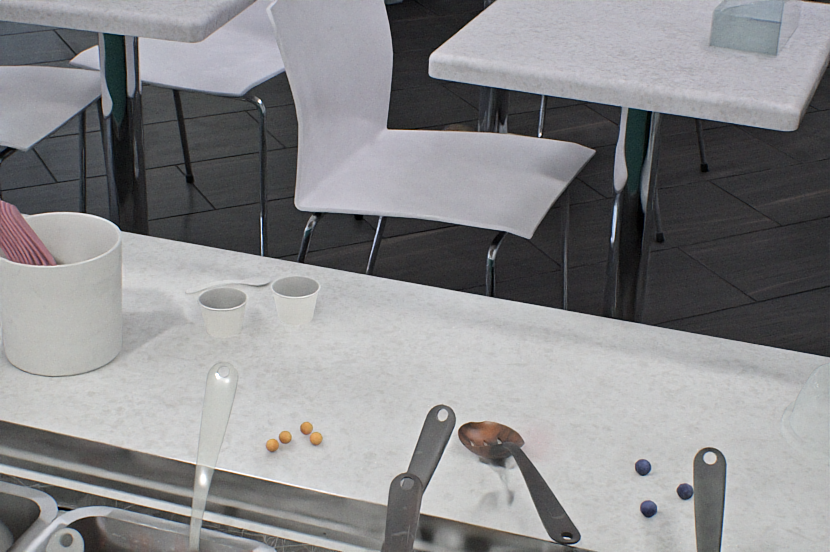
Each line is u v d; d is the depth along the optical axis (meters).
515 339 1.391
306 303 1.393
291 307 1.392
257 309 1.428
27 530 1.108
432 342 1.382
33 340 1.292
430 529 1.089
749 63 2.465
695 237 3.713
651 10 2.709
